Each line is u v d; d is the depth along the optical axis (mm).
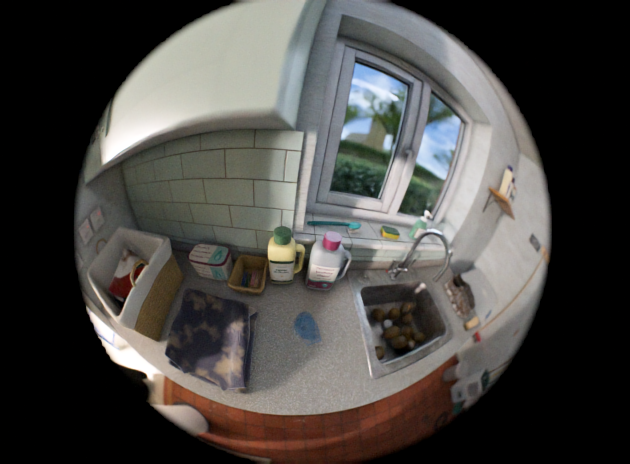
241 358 261
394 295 709
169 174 353
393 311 630
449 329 381
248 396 188
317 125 346
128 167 254
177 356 184
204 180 397
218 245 529
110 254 185
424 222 608
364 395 221
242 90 79
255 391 210
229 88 75
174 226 489
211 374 203
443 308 496
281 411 167
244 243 567
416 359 303
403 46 145
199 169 371
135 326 113
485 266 788
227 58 51
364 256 654
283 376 274
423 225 607
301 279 603
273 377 265
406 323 579
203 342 276
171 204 425
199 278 484
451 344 310
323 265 475
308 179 442
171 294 350
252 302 471
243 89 79
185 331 271
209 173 386
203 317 345
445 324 412
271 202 471
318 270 491
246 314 368
